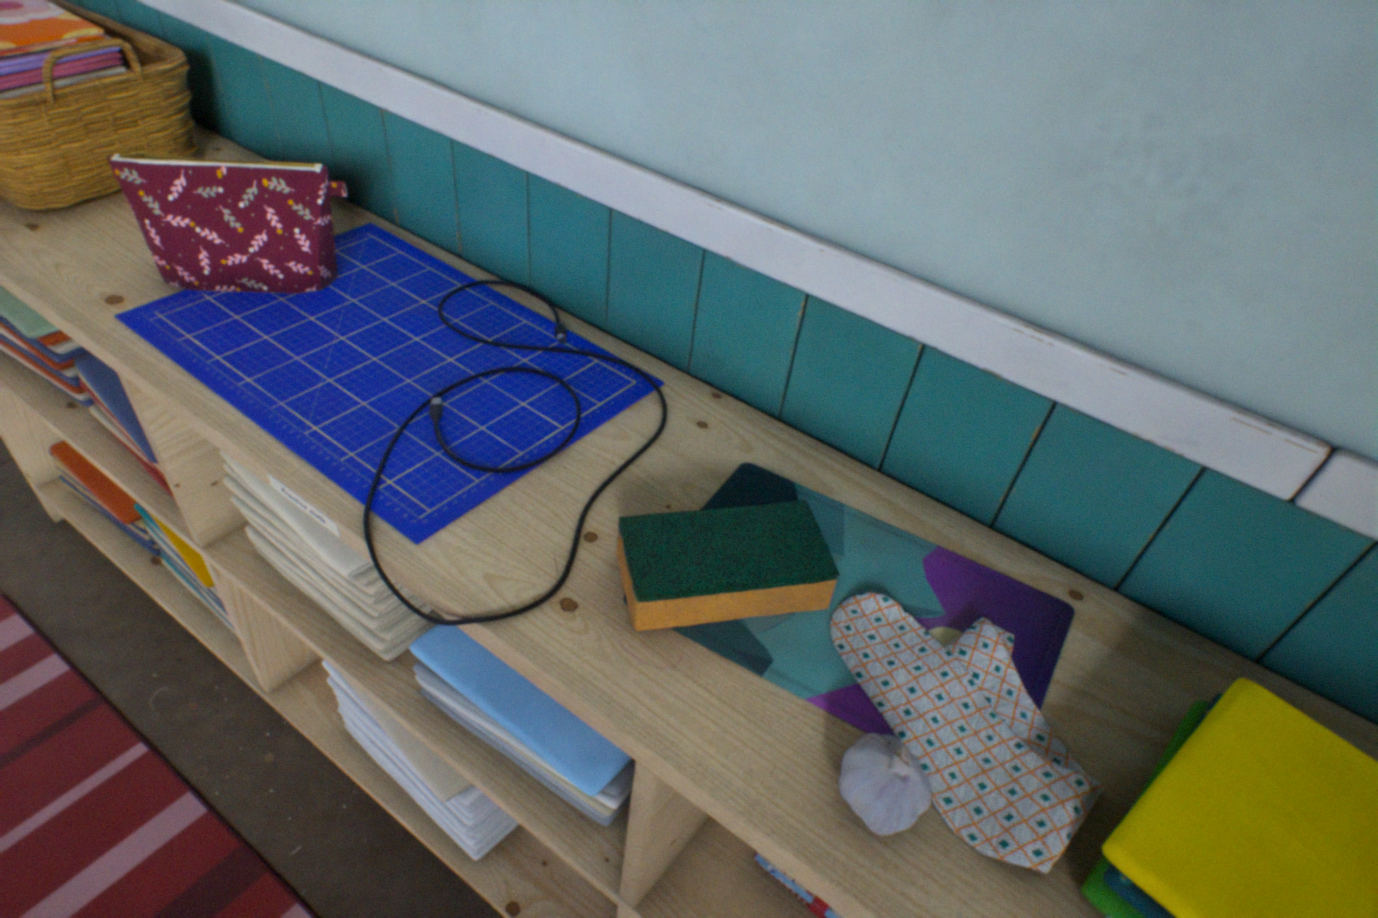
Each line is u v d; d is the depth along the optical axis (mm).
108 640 1485
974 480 739
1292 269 526
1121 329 606
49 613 1514
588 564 676
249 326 861
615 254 855
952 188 625
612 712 582
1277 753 537
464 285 944
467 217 964
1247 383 575
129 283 902
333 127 1027
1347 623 611
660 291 845
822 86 643
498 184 904
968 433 717
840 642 636
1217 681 645
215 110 1169
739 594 621
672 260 813
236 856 1239
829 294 721
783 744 575
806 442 809
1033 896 516
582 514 709
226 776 1328
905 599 676
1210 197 531
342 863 1249
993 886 518
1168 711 622
